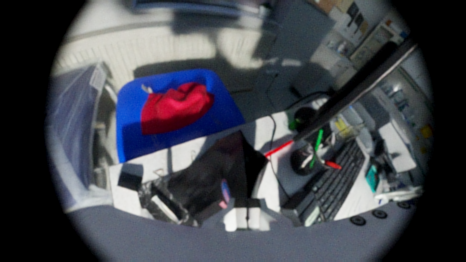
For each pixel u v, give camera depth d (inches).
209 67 33.77
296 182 12.02
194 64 30.75
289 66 60.78
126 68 21.40
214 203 8.63
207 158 10.23
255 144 13.14
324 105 9.85
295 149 14.33
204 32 24.35
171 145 12.96
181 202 8.27
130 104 13.76
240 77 44.22
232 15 27.18
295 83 76.18
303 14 35.08
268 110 63.58
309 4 31.84
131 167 8.38
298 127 16.07
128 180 7.47
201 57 29.73
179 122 14.48
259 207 3.11
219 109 17.53
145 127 12.82
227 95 19.67
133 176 7.75
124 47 17.86
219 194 8.90
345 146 16.63
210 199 8.84
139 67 23.24
